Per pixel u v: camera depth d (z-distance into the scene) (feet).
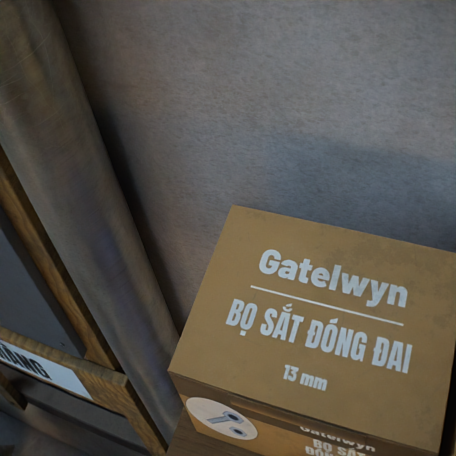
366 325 1.310
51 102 1.632
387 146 1.620
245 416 1.357
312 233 1.482
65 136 1.725
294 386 1.262
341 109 1.594
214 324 1.388
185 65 1.705
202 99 1.780
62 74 1.637
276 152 1.821
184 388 1.380
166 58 1.713
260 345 1.334
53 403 4.882
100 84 1.909
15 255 2.417
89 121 1.824
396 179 1.695
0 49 1.451
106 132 2.084
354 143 1.664
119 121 2.011
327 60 1.495
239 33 1.544
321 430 1.228
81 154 1.809
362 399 1.215
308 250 1.456
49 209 1.890
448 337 1.252
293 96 1.631
